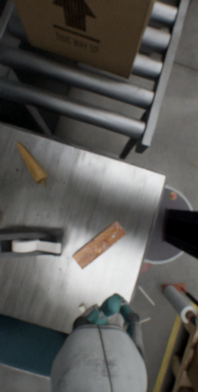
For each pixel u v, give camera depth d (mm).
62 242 358
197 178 1257
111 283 390
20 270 381
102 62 385
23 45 611
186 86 1285
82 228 392
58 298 383
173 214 907
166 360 1187
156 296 1205
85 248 379
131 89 412
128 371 100
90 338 114
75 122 1232
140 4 249
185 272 1222
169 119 1266
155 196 403
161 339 1193
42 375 373
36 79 775
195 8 1321
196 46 1305
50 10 303
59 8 294
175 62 1290
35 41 386
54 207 391
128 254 394
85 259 376
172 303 1023
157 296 1205
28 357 406
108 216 396
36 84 789
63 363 107
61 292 384
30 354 415
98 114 405
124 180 401
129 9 261
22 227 386
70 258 388
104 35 318
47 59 405
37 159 394
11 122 691
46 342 464
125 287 391
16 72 623
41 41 381
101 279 389
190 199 1247
